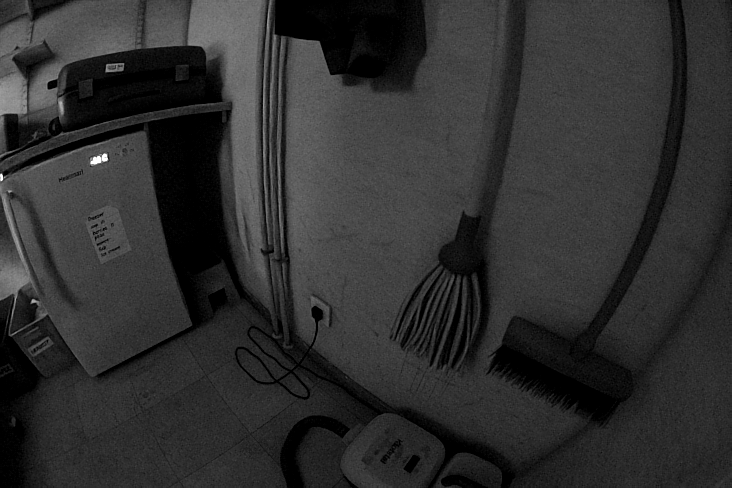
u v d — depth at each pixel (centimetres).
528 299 41.7
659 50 14.1
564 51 25.1
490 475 45.4
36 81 42.4
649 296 26.0
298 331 102.1
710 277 15.6
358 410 83.4
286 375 89.7
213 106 77.1
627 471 15.4
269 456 64.6
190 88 71.7
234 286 122.4
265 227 84.8
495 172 39.3
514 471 53.7
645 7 12.1
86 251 57.4
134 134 60.2
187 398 75.7
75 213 51.5
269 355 99.5
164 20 81.4
